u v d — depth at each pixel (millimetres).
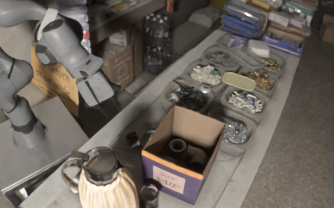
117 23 1918
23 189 1477
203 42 1608
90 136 2033
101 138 1001
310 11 1851
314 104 2488
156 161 746
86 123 2133
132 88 2455
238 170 923
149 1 2115
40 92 1682
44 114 1261
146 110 1139
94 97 813
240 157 974
